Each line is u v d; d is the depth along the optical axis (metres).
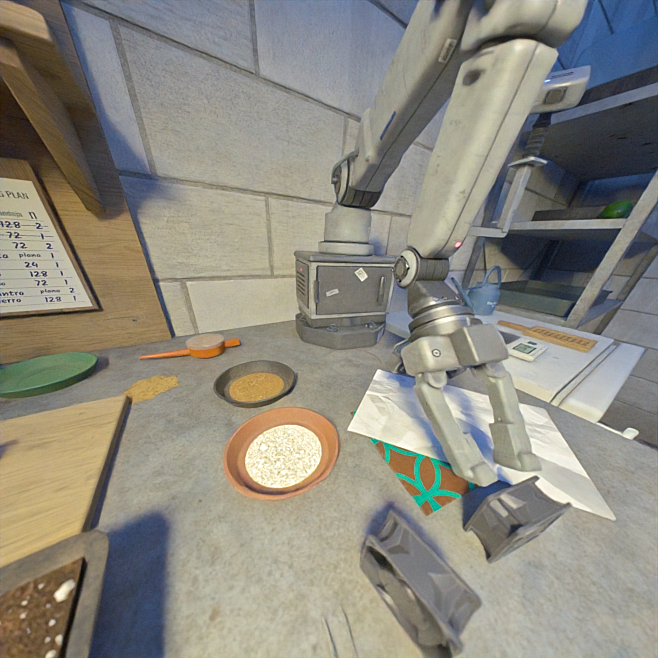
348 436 0.280
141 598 0.148
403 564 0.129
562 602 0.156
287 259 0.593
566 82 0.428
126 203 0.381
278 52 0.416
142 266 0.427
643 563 0.178
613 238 1.035
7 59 0.205
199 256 0.486
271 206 0.519
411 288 0.244
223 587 0.154
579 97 0.437
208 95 0.392
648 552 0.185
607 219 0.688
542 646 0.138
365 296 0.496
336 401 0.340
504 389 0.208
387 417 0.309
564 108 0.456
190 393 0.340
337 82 0.483
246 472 0.228
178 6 0.337
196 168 0.424
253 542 0.178
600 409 0.378
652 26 1.020
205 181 0.440
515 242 1.217
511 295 0.985
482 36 0.143
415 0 0.493
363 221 0.442
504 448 0.197
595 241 1.338
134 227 0.399
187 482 0.218
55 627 0.110
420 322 0.218
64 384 0.332
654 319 1.229
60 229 0.347
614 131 0.758
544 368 0.492
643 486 0.239
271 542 0.179
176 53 0.354
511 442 0.190
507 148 0.166
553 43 0.137
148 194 0.405
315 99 0.478
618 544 0.189
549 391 0.418
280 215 0.537
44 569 0.128
